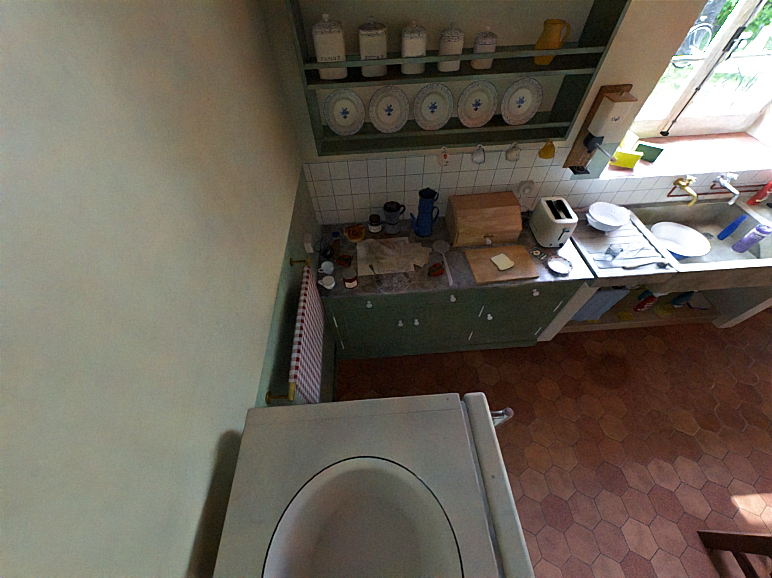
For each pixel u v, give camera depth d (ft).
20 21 1.054
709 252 6.281
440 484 1.887
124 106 1.482
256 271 2.954
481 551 1.687
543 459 6.025
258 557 1.701
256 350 2.824
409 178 5.650
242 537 1.757
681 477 5.769
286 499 1.864
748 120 6.624
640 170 6.057
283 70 4.177
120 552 1.292
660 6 3.890
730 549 4.755
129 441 1.376
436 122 4.756
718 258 6.172
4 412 0.934
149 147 1.631
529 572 1.638
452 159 5.397
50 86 1.139
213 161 2.288
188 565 1.705
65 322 1.133
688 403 6.597
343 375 7.238
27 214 1.034
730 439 6.141
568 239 5.914
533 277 5.282
